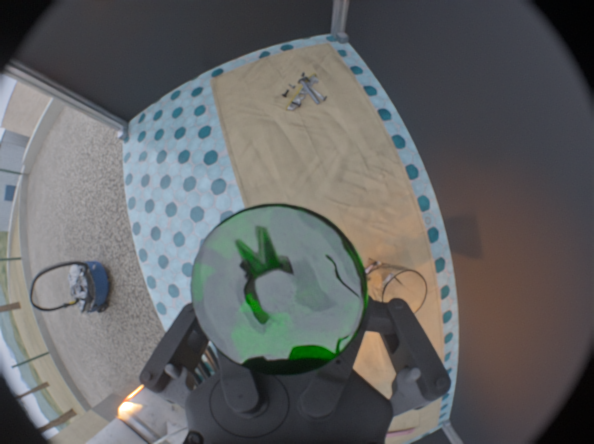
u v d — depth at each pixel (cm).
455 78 18.2
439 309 37.4
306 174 40.5
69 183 143.7
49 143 161.9
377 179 39.4
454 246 35.5
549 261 9.9
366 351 38.6
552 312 7.7
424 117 31.0
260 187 41.2
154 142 43.9
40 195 158.6
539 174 10.3
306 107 40.9
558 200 7.6
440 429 33.1
